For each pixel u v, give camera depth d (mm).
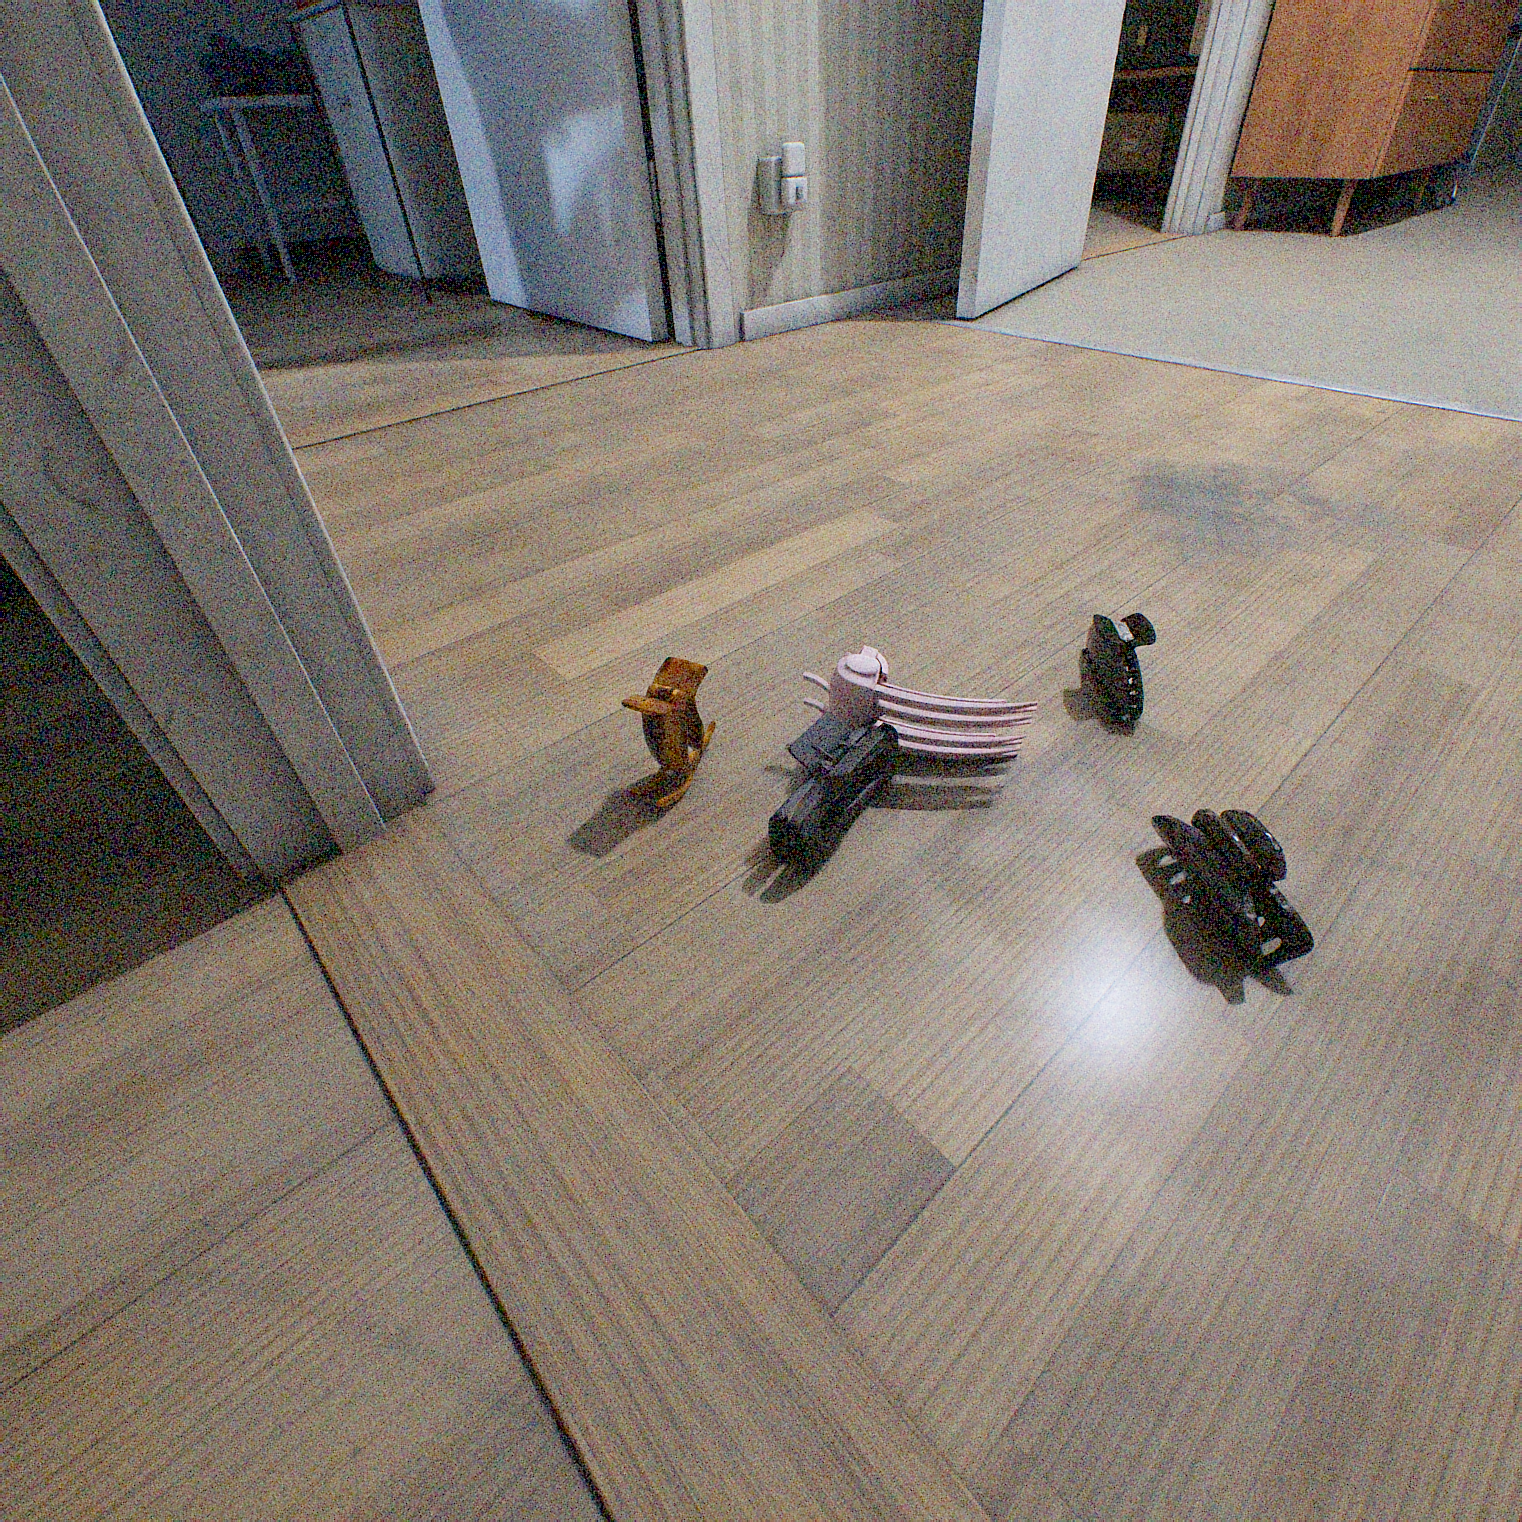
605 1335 282
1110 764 522
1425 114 2291
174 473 337
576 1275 297
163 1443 266
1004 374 1283
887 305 1743
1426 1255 296
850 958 410
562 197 1542
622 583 748
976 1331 283
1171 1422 261
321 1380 278
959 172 1725
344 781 455
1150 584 712
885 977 401
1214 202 2539
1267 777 506
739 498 903
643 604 715
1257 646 627
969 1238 306
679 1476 252
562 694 608
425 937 425
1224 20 2216
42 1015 399
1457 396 1119
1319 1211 309
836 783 455
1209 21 2250
